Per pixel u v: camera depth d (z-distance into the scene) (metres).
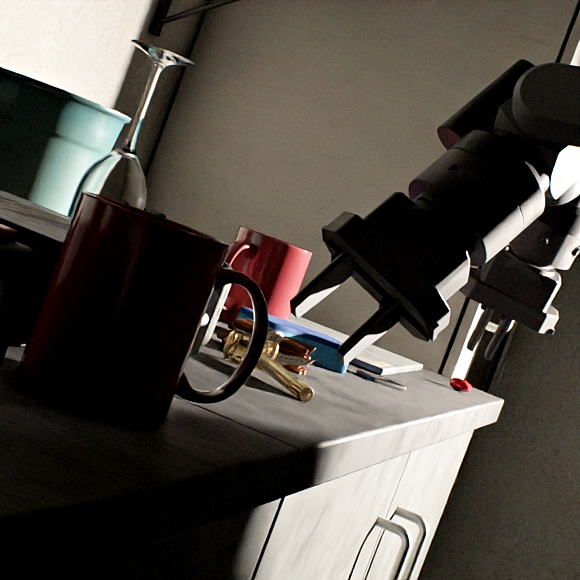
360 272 1.079
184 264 0.672
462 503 2.426
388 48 1.874
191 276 0.677
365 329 1.035
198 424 0.732
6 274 0.602
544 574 2.383
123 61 1.770
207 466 0.630
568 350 2.391
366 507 1.200
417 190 1.086
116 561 0.616
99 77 1.723
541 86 1.068
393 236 1.054
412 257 1.046
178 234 0.667
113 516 0.522
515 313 1.564
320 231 1.887
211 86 1.939
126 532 0.544
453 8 1.853
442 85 1.852
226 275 0.716
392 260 1.043
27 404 0.618
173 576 0.711
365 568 1.324
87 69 1.685
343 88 1.888
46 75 1.596
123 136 1.851
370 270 1.050
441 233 1.050
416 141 1.858
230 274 0.716
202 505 0.631
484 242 1.053
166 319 0.674
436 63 1.856
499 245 1.069
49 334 0.676
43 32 1.554
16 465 0.502
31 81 1.196
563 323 2.395
